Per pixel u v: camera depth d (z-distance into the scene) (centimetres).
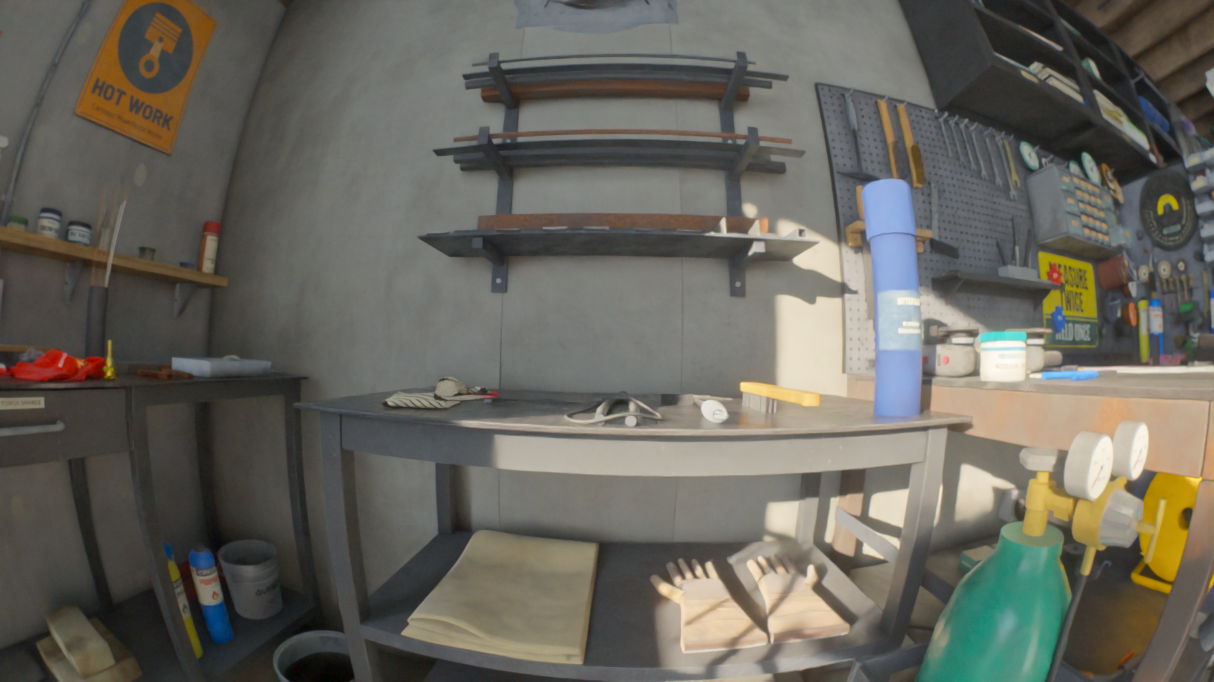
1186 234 44.7
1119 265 73.9
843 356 99.3
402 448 56.6
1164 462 13.4
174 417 100.5
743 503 100.2
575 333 106.5
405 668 99.7
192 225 106.8
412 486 108.0
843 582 69.4
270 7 116.8
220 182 117.0
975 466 93.1
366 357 111.3
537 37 112.9
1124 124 59.1
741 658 51.4
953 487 93.7
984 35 67.9
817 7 105.8
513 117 110.9
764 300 102.8
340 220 114.8
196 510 104.5
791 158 104.1
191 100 94.1
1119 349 83.6
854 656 48.1
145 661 46.1
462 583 72.1
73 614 35.4
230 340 116.9
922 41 96.1
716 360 103.1
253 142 121.4
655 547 97.0
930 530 48.3
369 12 120.5
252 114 122.8
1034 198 89.9
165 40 73.6
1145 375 28.3
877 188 56.3
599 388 105.2
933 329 64.5
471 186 111.4
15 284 40.7
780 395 58.3
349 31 120.6
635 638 59.5
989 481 92.0
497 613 63.8
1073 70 65.9
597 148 98.8
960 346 60.3
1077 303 88.3
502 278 108.2
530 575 80.0
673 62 108.7
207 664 57.3
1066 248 86.3
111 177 69.5
